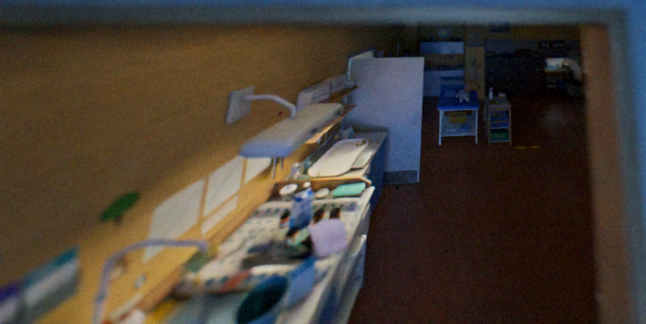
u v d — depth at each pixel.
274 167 1.694
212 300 1.052
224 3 0.546
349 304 1.508
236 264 1.194
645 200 0.564
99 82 0.870
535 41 6.767
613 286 0.595
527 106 5.110
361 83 2.828
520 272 1.765
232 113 1.365
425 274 1.750
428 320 1.483
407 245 1.973
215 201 1.300
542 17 0.611
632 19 0.647
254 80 1.538
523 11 0.609
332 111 1.582
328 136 2.451
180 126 1.129
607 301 0.617
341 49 2.691
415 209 2.345
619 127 0.586
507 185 2.686
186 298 1.063
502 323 1.470
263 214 1.488
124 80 0.935
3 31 0.684
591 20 0.622
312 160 2.097
